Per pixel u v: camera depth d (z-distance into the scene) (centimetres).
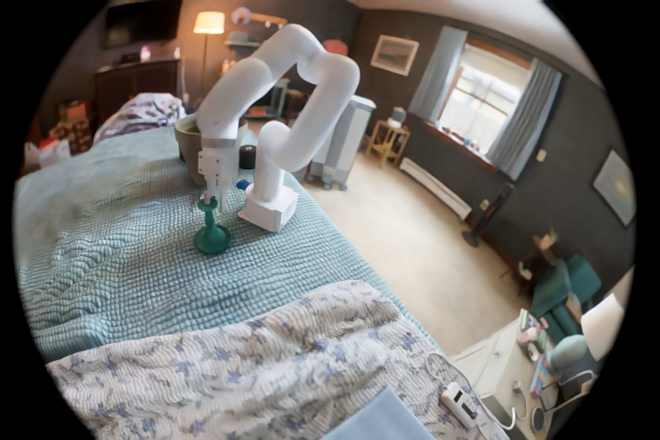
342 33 279.2
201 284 41.3
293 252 56.2
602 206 92.2
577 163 110.7
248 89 30.6
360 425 26.0
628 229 63.0
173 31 149.7
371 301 46.5
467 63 177.5
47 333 14.2
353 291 47.6
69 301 23.0
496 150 180.7
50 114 94.9
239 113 33.0
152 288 37.2
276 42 30.6
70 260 30.4
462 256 187.5
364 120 156.2
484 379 50.8
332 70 32.5
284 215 58.6
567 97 96.5
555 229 146.6
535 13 54.6
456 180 242.2
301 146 39.7
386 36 246.6
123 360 22.4
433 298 139.9
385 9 223.8
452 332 120.6
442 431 26.2
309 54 35.3
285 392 26.5
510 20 90.0
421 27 198.7
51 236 29.9
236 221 59.1
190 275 42.8
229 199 65.3
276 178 53.7
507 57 133.2
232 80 28.9
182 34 164.2
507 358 47.2
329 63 32.8
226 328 35.1
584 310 95.2
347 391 30.8
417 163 283.4
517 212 184.2
